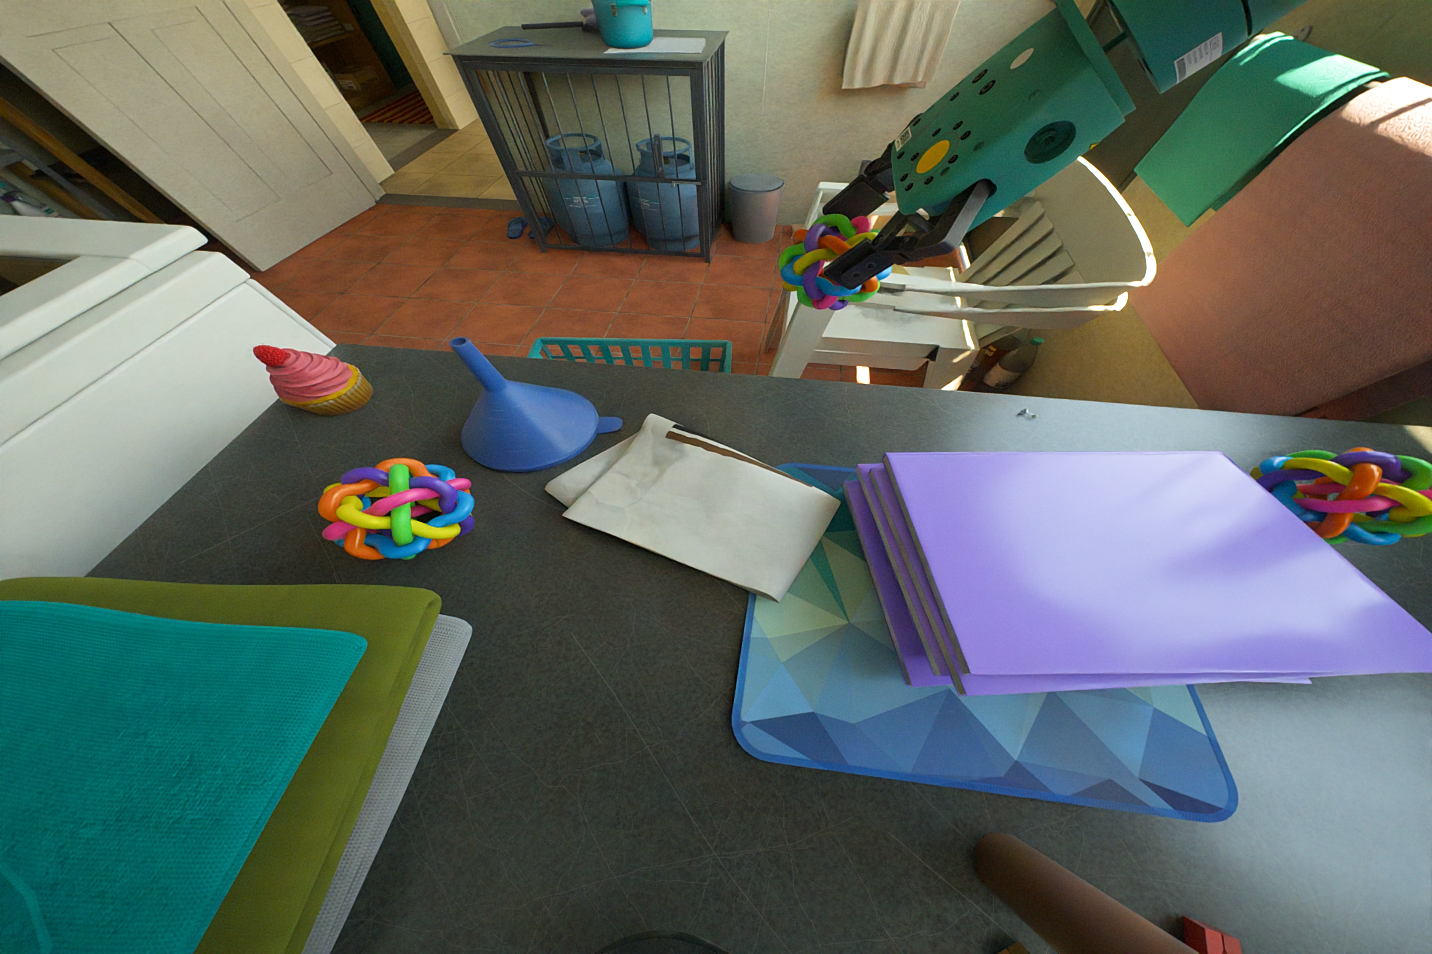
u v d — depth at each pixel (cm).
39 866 16.8
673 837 22.3
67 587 25.5
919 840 22.2
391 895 21.0
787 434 38.3
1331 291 56.0
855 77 159.4
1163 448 37.3
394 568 31.0
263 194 191.6
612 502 32.1
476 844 22.2
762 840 22.2
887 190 33.0
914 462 29.5
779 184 191.5
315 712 20.3
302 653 21.6
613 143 197.3
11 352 34.0
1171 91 101.3
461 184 255.2
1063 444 37.6
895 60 153.8
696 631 28.4
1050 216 93.1
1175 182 81.8
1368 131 55.1
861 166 185.6
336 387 37.5
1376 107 55.3
